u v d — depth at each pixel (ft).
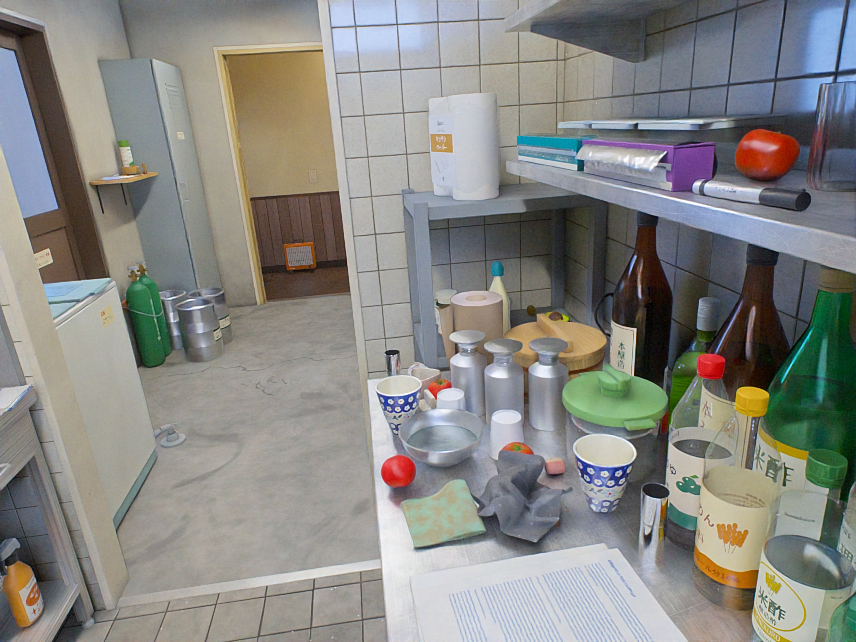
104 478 7.115
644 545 2.520
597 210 4.396
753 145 2.137
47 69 10.183
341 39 4.707
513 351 3.483
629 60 3.710
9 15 9.042
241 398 10.781
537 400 3.583
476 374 3.742
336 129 4.897
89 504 5.848
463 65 4.893
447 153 4.445
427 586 2.407
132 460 7.961
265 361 12.425
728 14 2.861
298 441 9.170
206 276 14.650
